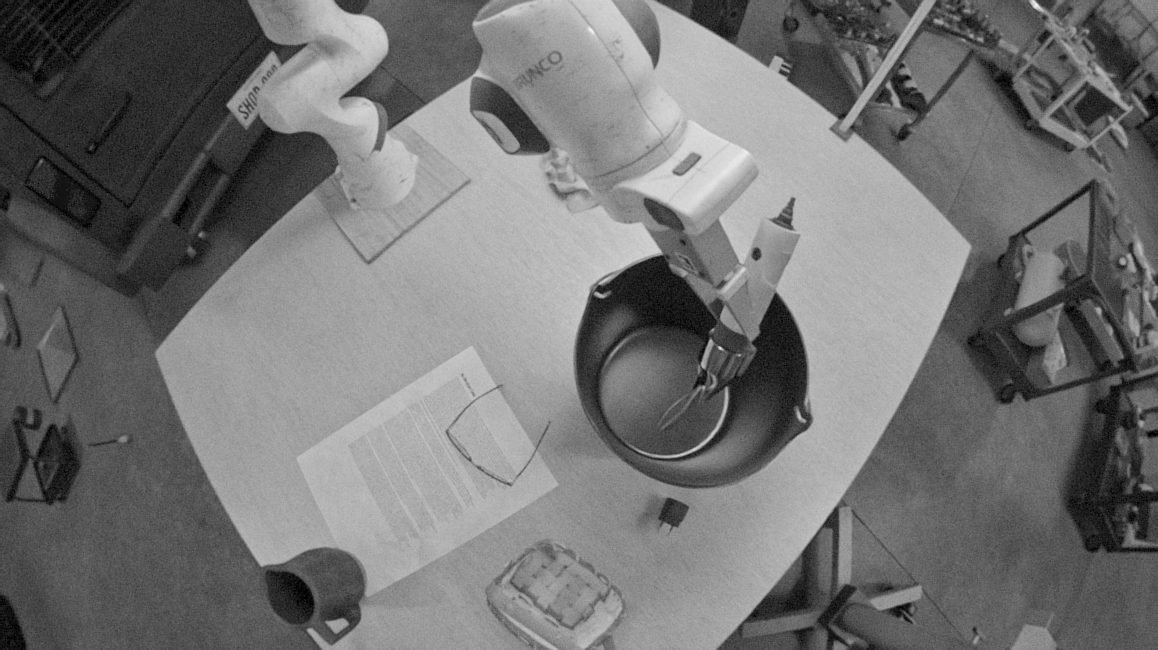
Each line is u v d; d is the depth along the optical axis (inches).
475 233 34.16
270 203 75.02
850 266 34.33
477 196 35.26
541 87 9.12
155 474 57.18
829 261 34.38
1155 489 48.40
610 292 22.92
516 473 28.68
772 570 26.78
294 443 28.58
